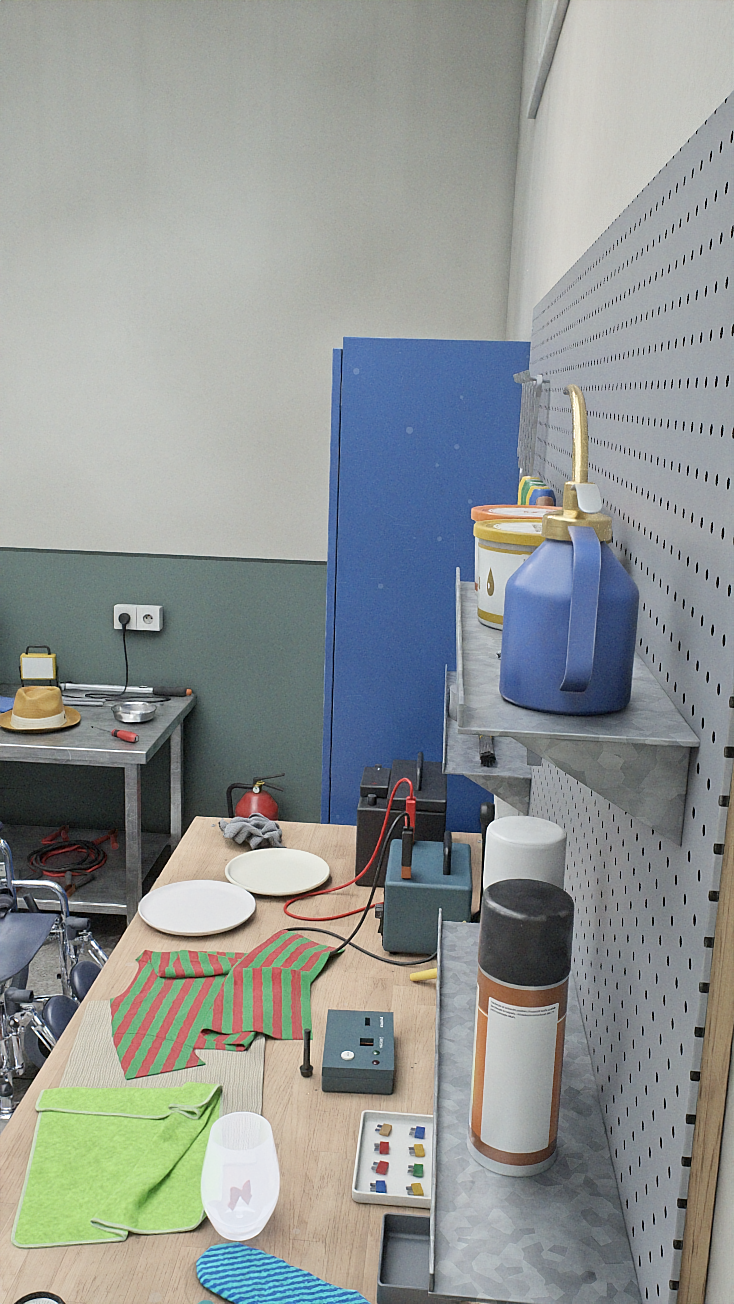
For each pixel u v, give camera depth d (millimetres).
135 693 4113
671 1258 622
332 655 2543
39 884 2946
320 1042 1701
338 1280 1253
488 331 3776
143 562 4050
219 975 1878
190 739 4185
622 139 1201
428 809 2190
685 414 688
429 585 2488
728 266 599
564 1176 802
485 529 865
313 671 4088
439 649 2518
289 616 4050
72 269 3844
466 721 627
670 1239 626
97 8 3658
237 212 3759
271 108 3680
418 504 2450
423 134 3659
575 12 1835
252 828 2377
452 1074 916
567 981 786
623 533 904
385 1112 1517
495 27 3573
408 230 3727
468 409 2397
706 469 625
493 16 3567
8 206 3817
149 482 3984
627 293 950
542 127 2482
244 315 3830
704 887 583
